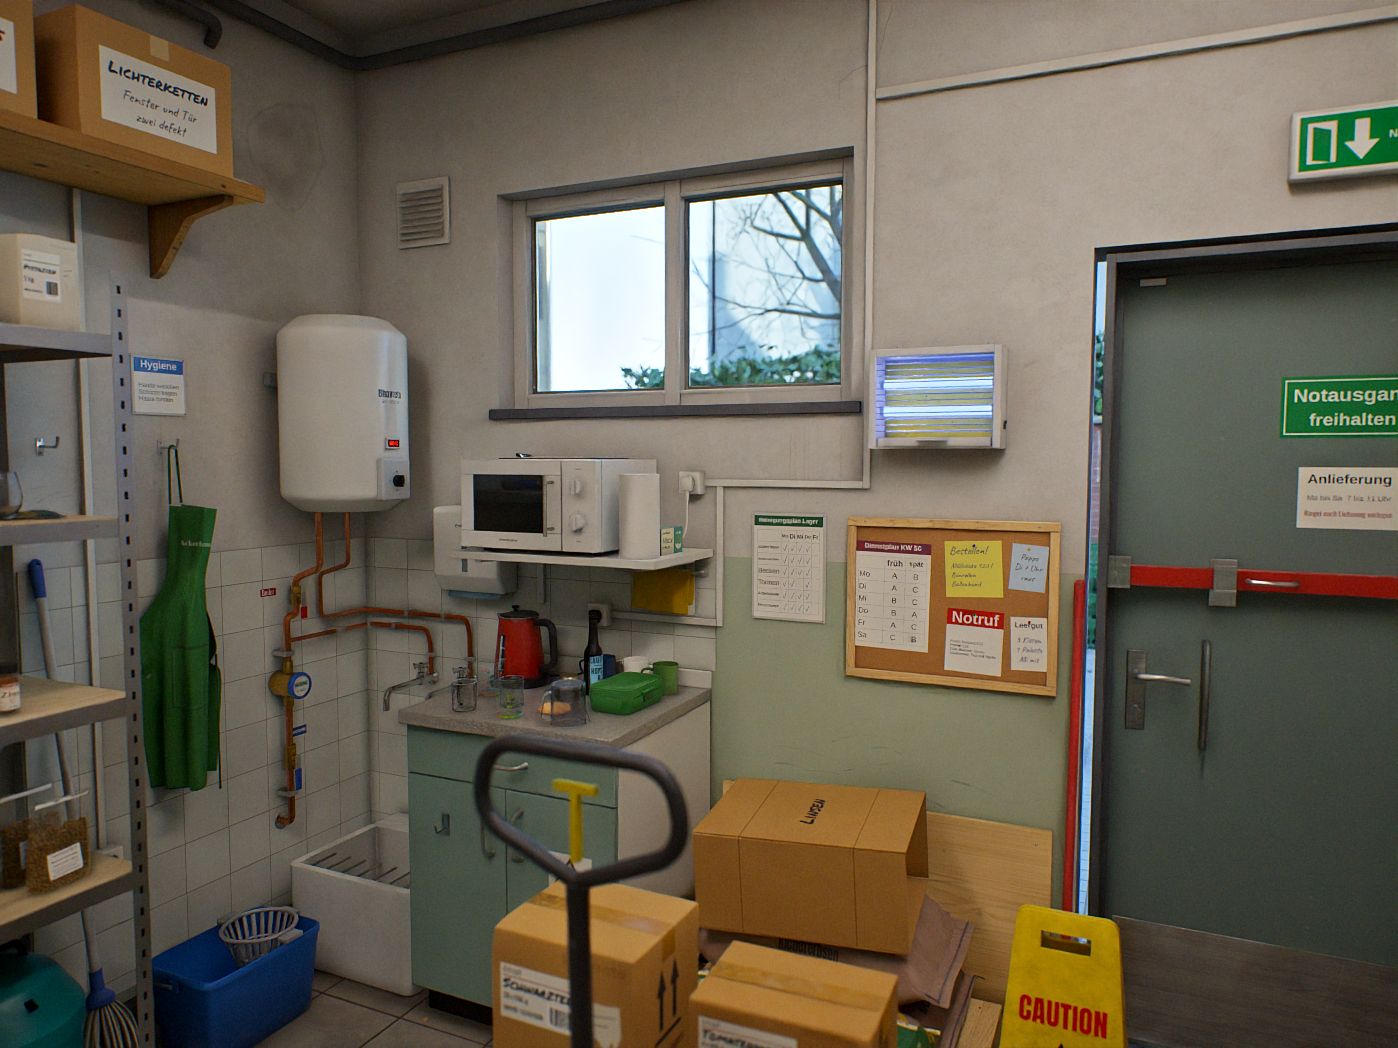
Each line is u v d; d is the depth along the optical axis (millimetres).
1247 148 2253
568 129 3018
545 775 2493
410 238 3277
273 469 3105
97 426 2582
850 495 2706
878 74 2603
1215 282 2417
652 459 2911
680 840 1267
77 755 2555
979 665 2573
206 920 2925
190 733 2671
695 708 2824
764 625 2839
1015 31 2451
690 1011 1613
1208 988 2519
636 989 1638
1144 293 2486
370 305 3399
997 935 2590
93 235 2557
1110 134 2373
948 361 2465
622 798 2442
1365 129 2118
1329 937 2398
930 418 2492
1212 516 2451
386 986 2877
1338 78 2171
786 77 2711
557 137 3037
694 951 1840
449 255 3241
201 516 2710
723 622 2892
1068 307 2437
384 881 3334
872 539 2676
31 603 2438
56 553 2495
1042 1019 2051
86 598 2564
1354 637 2338
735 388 2923
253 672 3052
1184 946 2538
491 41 3052
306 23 3171
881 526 2658
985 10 2478
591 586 3077
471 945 2631
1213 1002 2516
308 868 2989
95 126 2228
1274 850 2438
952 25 2515
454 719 2575
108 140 2256
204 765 2710
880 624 2681
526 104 3078
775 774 2852
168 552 2712
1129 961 2597
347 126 3344
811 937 2292
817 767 2795
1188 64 2293
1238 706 2452
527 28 2980
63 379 2498
